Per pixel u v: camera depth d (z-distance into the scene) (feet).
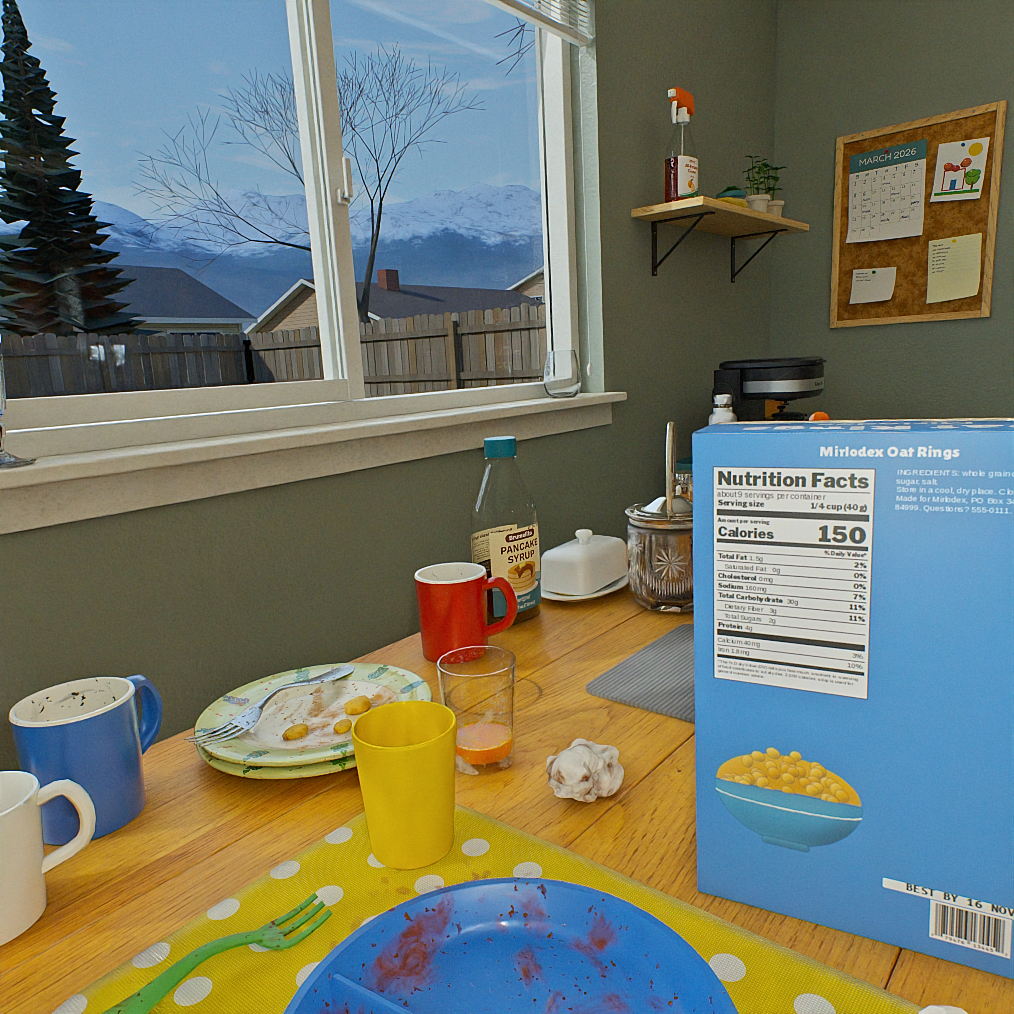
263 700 2.318
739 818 1.530
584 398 6.084
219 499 3.919
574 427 6.227
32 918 1.619
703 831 1.570
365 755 1.650
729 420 6.802
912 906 1.413
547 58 6.249
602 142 6.277
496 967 1.404
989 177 7.708
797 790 1.467
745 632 1.453
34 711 1.983
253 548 4.091
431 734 1.833
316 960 1.466
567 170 6.341
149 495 3.604
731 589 1.449
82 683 2.062
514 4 5.397
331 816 1.937
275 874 1.714
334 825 1.899
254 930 1.506
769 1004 1.317
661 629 3.099
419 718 1.839
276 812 1.969
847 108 8.393
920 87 7.960
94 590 3.490
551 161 6.389
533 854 1.727
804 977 1.368
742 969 1.390
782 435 1.356
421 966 1.415
